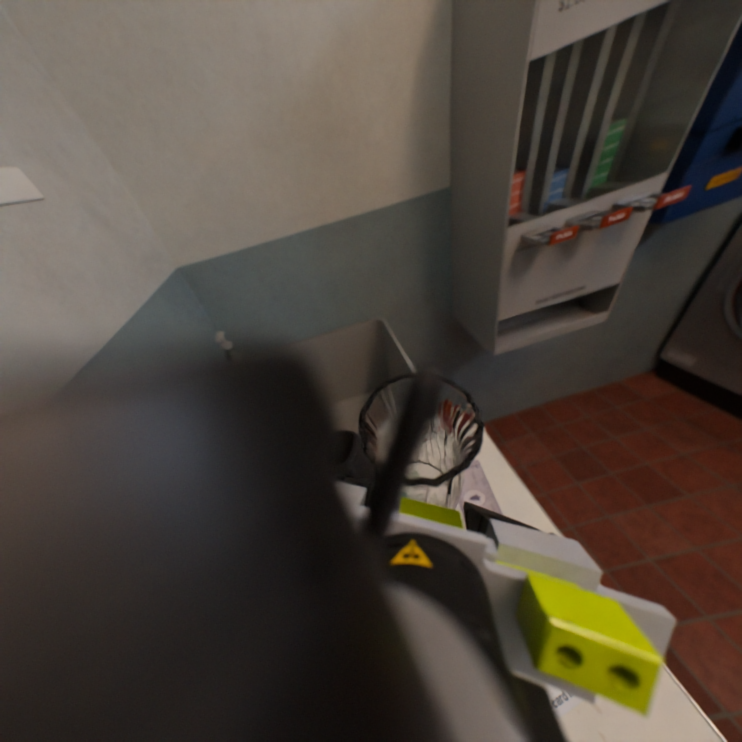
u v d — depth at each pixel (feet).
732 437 4.577
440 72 2.632
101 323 1.878
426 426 0.180
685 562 3.631
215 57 2.345
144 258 2.569
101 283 1.993
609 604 0.364
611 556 3.774
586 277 2.938
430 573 0.340
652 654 0.315
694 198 3.086
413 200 3.150
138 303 2.289
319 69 2.473
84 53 2.254
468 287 3.406
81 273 1.867
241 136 2.601
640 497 4.193
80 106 2.377
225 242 3.034
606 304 3.269
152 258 2.691
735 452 4.418
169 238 2.926
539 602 0.349
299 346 3.733
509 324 3.606
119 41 2.246
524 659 0.409
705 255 4.387
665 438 4.736
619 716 1.133
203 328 3.249
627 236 2.767
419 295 3.822
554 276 2.855
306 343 3.728
